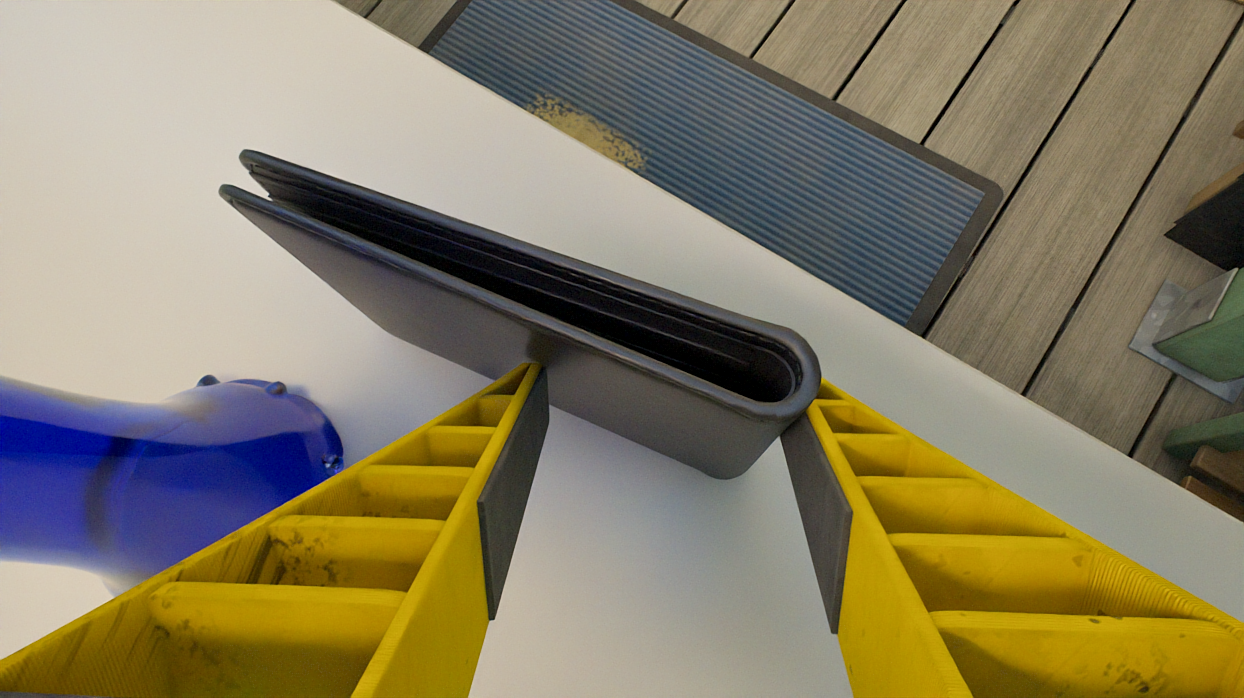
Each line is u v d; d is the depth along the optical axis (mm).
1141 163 1038
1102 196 1029
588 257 217
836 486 98
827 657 183
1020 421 195
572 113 1122
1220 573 181
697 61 1132
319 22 249
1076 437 193
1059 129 1062
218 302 223
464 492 96
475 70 1158
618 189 223
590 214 221
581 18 1170
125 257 229
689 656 185
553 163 227
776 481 195
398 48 243
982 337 986
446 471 102
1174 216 1013
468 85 237
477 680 187
